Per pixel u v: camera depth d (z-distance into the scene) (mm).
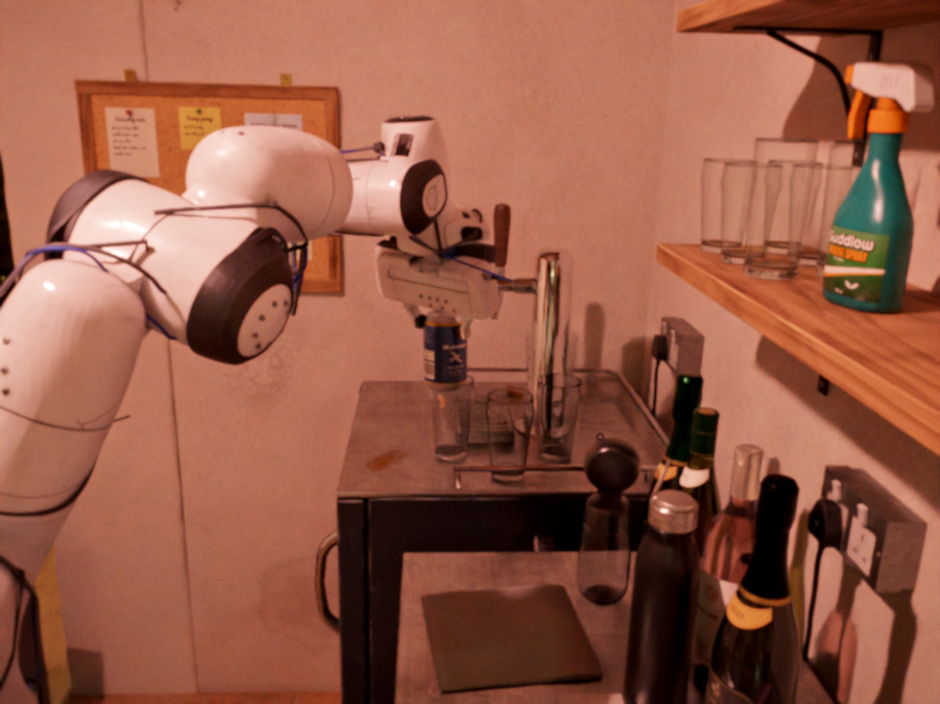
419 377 2043
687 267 1017
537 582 1198
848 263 782
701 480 1029
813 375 1156
